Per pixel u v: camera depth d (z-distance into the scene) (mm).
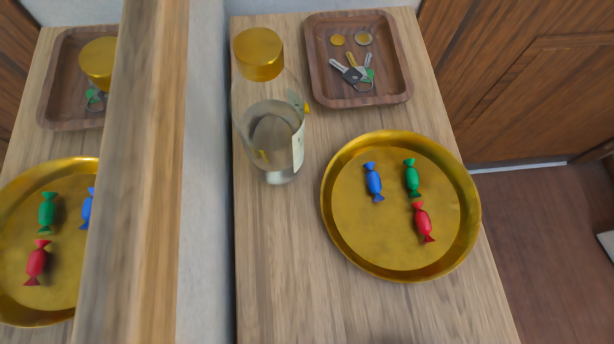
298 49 439
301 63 430
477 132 1020
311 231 343
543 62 721
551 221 1312
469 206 343
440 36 601
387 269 326
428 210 352
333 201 354
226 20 501
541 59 710
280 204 354
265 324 308
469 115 917
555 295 1202
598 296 1204
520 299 1193
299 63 430
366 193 358
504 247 1266
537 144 1169
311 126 393
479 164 1316
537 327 1158
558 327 1160
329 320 311
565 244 1277
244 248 335
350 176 366
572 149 1276
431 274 310
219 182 343
